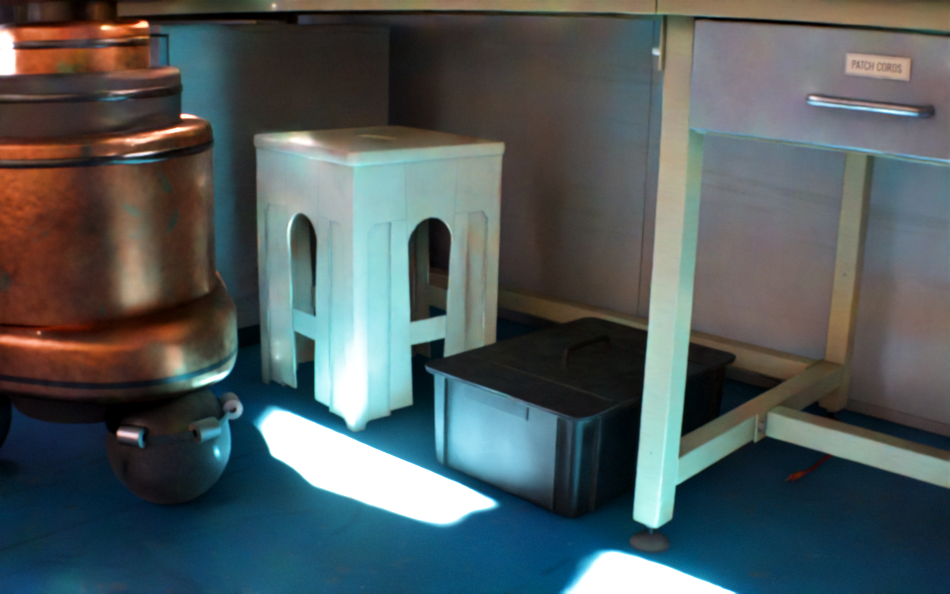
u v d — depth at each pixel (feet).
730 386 6.257
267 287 5.896
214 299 4.596
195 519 4.343
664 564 4.103
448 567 4.047
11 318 4.092
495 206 5.722
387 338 5.432
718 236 6.294
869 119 3.125
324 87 6.771
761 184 6.035
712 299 6.399
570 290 7.147
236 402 4.487
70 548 4.013
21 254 4.019
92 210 4.048
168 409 4.227
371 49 7.011
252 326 6.751
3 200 3.967
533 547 4.229
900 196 5.462
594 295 7.015
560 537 4.321
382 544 4.213
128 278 4.199
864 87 3.117
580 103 6.820
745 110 3.417
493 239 5.764
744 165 6.089
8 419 4.658
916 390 5.577
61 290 4.077
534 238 7.285
